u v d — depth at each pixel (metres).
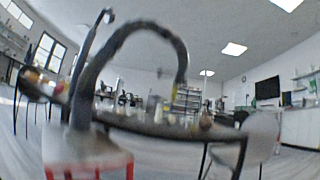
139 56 4.877
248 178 0.837
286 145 1.533
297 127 1.396
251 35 2.451
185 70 0.498
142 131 0.484
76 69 0.427
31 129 0.519
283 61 2.703
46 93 0.441
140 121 0.637
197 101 6.360
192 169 1.180
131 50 4.351
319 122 0.909
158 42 3.524
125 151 0.406
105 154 0.320
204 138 0.501
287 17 1.555
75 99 0.350
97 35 3.365
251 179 0.801
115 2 1.975
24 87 0.565
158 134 0.488
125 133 0.472
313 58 1.597
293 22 1.589
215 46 3.281
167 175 0.982
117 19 2.539
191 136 0.499
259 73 3.874
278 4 1.365
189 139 0.497
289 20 1.596
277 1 1.320
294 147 1.298
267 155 0.568
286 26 1.779
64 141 0.253
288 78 2.433
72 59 4.497
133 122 0.565
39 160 0.275
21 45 1.332
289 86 2.351
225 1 1.734
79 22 2.592
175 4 2.002
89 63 0.411
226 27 2.402
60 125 0.352
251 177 0.843
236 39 2.752
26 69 0.627
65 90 0.842
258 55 3.272
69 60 4.274
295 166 0.706
